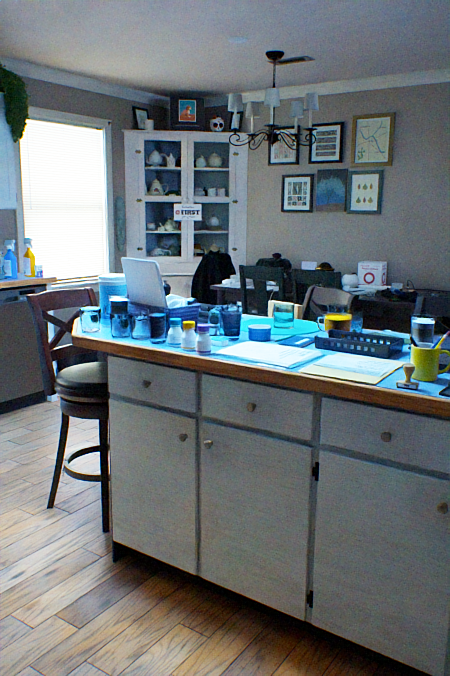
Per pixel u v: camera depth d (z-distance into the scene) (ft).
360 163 16.911
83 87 16.841
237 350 6.648
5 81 13.554
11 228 15.543
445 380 5.670
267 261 17.901
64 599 7.260
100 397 8.556
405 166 16.322
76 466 11.020
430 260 16.355
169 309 7.388
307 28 12.041
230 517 6.684
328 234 17.889
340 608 6.071
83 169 17.329
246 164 19.016
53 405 14.431
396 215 16.672
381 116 16.371
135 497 7.492
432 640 5.565
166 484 7.155
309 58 14.329
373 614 5.869
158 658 6.321
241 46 13.410
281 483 6.226
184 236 19.215
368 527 5.746
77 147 17.037
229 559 6.792
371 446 5.592
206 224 19.982
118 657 6.329
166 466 7.107
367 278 16.795
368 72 15.765
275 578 6.470
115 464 7.599
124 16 11.419
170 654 6.380
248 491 6.484
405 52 13.761
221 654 6.387
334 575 6.047
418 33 12.295
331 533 5.987
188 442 6.852
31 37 12.885
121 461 7.528
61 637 6.615
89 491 10.048
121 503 7.655
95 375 8.922
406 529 5.531
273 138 14.207
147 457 7.259
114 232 18.550
